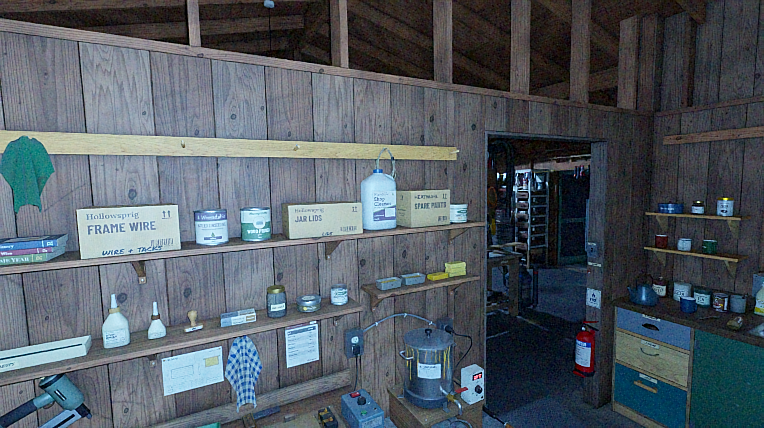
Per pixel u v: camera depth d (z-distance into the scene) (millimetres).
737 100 2475
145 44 1268
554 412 2793
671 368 2425
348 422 1428
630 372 2659
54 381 1149
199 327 1312
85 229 1056
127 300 1295
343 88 1632
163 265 1341
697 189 2699
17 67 1116
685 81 2724
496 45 3760
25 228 1151
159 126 1305
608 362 2852
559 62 3846
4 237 1129
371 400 1454
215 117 1390
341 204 1436
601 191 2693
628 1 2790
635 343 2616
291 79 1518
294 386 1586
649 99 2925
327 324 1675
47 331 1194
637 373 2616
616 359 2743
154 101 1292
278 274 1549
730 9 2547
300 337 1614
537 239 7700
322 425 1392
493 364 3539
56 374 1159
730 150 2522
